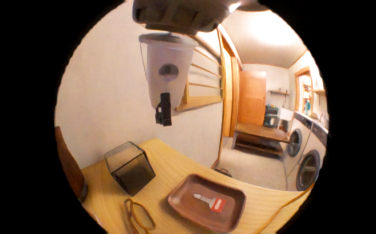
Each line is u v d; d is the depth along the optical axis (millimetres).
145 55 229
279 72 1492
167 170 176
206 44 448
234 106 1748
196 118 574
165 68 70
